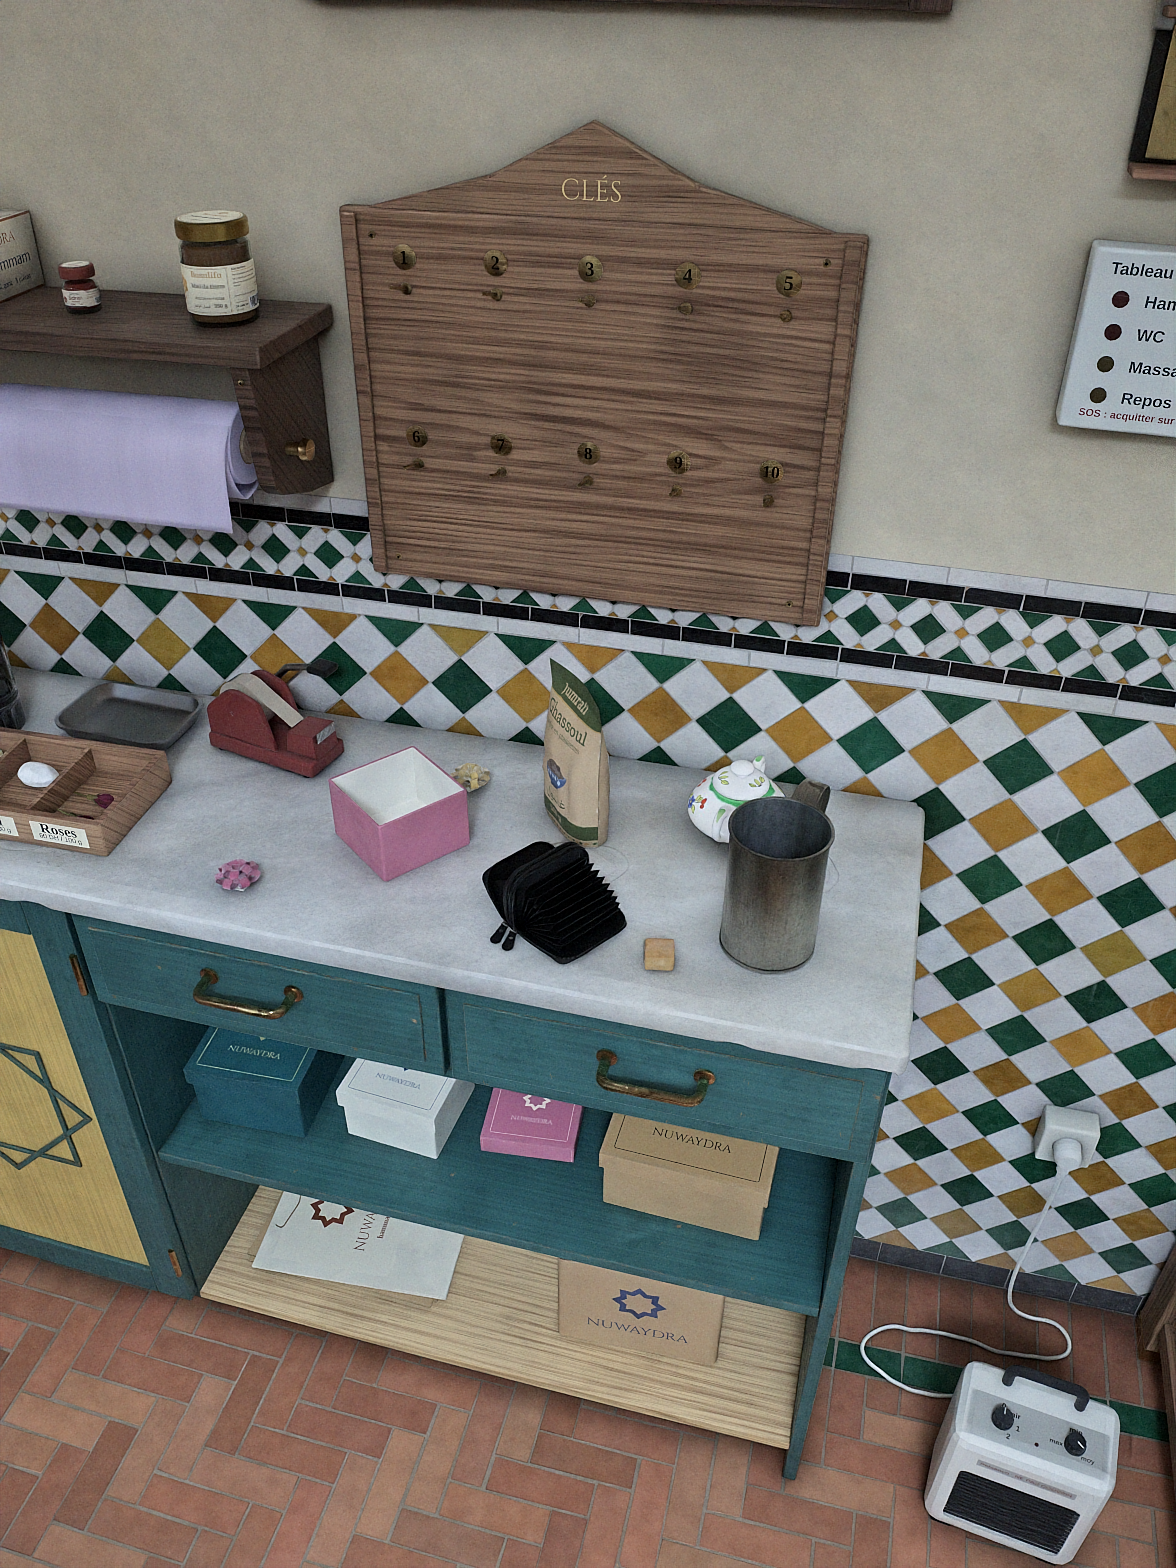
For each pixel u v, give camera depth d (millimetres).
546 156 1127
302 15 1126
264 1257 1823
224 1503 1635
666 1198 1510
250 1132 1636
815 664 1376
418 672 1524
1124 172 1031
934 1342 1835
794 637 1364
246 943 1265
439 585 1445
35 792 1432
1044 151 1038
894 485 1239
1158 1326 1756
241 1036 1639
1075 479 1189
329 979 1278
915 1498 1647
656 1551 1592
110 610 1593
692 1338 1677
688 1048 1201
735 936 1201
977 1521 1578
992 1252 1868
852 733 1415
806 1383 1520
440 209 1179
